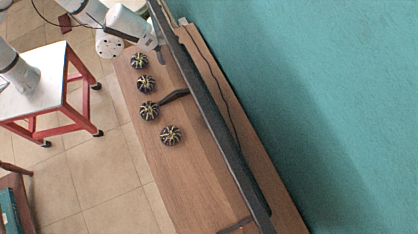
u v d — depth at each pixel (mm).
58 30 1850
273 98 736
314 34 435
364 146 423
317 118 548
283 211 864
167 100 1002
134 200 1372
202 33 1186
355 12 321
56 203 1354
